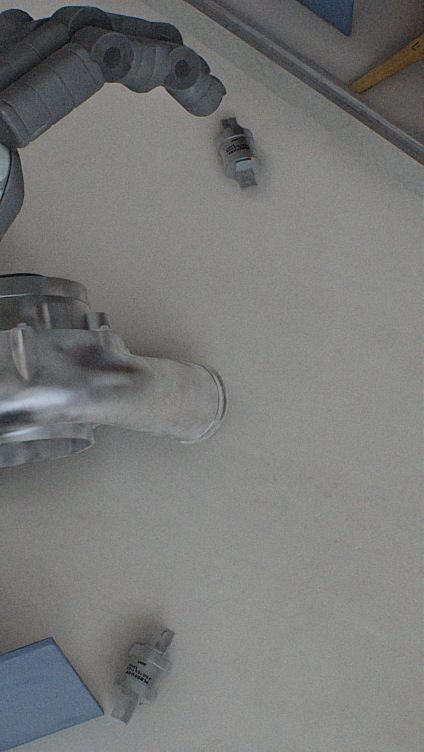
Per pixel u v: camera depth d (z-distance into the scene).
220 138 0.963
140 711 0.806
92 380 0.751
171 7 1.024
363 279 0.933
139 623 0.831
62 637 0.829
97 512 0.865
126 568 0.847
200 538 0.854
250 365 0.907
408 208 0.957
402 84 1.006
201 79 0.498
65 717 0.772
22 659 0.618
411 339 0.910
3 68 0.478
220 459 0.877
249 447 0.880
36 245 0.957
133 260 0.947
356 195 0.964
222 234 0.954
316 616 0.828
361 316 0.920
